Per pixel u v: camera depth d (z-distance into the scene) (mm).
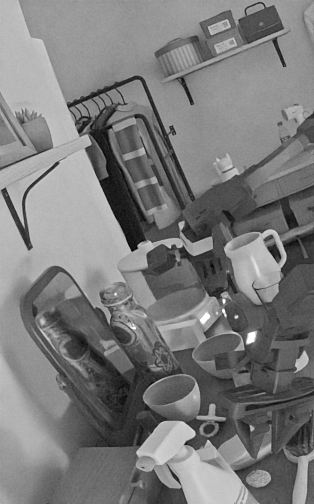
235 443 535
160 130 3064
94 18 3189
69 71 3203
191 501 344
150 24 3167
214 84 3148
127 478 446
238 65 3138
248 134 3140
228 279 2826
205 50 3149
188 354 944
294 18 3115
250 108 3137
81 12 3193
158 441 356
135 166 2540
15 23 1279
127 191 2716
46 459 529
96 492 414
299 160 2793
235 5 3135
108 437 603
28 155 822
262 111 3133
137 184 2537
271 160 841
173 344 979
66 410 682
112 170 2541
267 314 524
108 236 1320
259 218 2783
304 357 751
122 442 621
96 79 3192
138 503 413
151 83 3171
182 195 3024
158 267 854
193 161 3162
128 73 3179
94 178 1445
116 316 780
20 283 793
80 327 760
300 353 520
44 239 966
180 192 3002
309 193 2839
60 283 796
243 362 542
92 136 2548
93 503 386
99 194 1427
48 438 577
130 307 788
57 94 1428
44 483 474
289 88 3122
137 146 2529
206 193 844
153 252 880
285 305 472
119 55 3181
